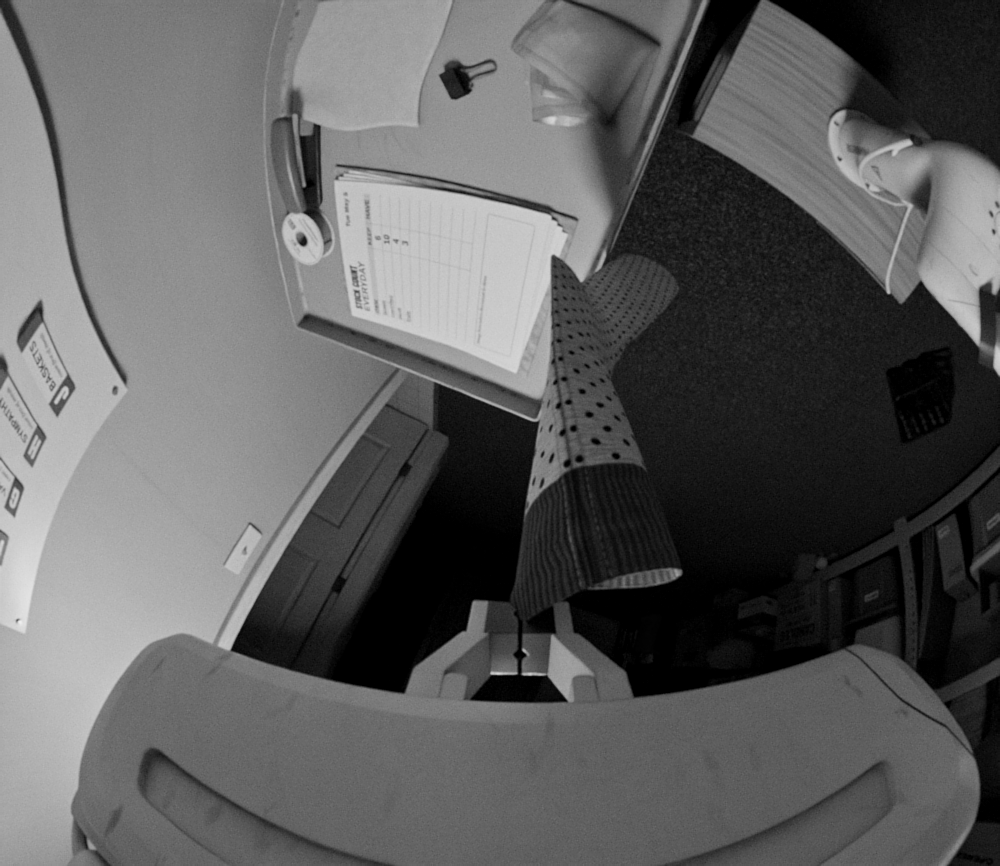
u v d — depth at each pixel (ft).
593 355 0.509
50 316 0.328
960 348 2.072
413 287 1.426
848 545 5.611
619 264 1.046
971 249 0.234
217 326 1.350
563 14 0.474
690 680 8.640
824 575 6.090
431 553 14.545
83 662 0.536
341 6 0.414
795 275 2.869
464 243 1.202
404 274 1.384
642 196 2.931
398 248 1.289
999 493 1.992
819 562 6.060
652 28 0.462
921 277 0.490
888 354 2.861
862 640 4.382
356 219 1.218
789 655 5.679
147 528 1.204
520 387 1.749
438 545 13.294
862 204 0.883
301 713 0.166
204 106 0.520
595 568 0.293
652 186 2.816
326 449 2.964
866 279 2.452
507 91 0.753
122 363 0.848
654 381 4.650
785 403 4.071
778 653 6.029
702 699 0.191
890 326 2.624
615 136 0.794
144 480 1.144
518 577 0.365
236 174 0.970
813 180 0.946
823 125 0.708
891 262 0.973
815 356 3.413
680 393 4.638
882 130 0.389
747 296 3.293
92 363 0.655
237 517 2.007
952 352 2.204
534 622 0.322
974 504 2.672
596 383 0.456
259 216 1.259
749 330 3.577
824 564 5.972
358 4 0.425
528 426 6.249
